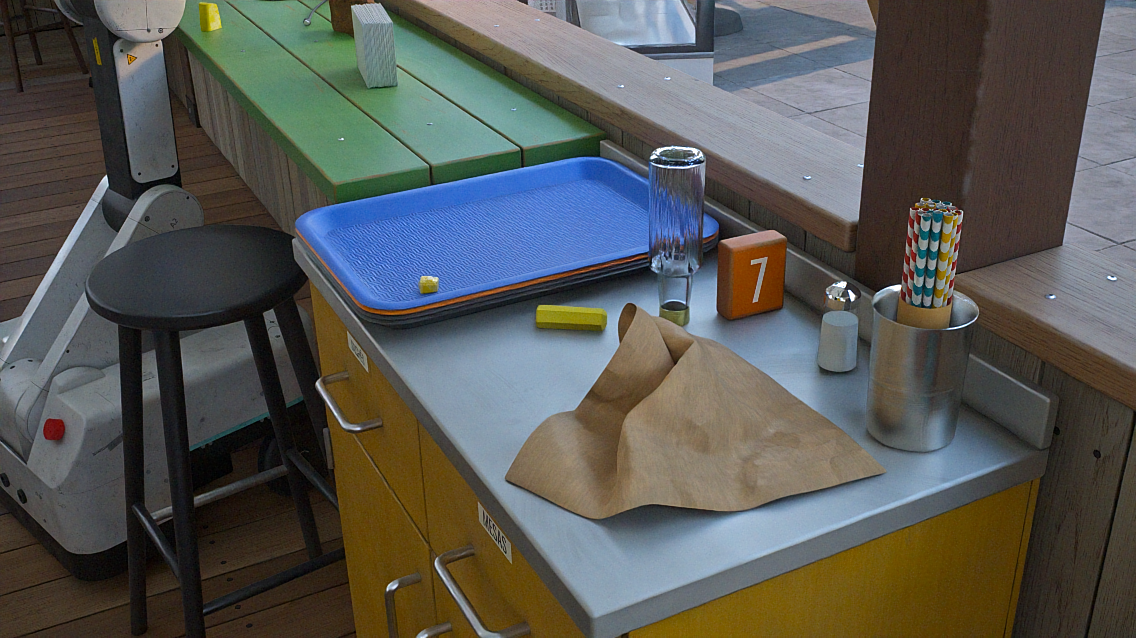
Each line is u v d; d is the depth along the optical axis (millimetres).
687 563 891
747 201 1396
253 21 2290
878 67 1126
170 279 1757
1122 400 948
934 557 1012
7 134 4811
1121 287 1061
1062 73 1058
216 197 4125
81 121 4944
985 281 1078
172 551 1899
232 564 2336
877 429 1026
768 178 1325
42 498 2211
